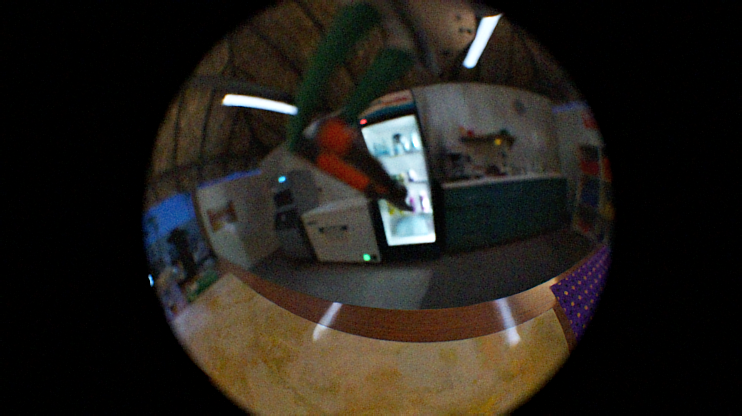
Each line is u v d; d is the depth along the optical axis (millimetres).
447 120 1614
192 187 969
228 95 456
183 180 869
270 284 359
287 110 1297
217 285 320
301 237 2008
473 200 1360
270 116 1976
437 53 56
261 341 149
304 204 2157
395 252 1747
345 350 160
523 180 1076
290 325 207
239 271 454
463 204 1408
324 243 1997
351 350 159
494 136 1283
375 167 102
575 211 666
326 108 2075
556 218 975
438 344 143
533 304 114
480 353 99
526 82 827
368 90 75
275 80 1260
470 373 77
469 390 52
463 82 1339
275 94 1024
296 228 1936
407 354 140
